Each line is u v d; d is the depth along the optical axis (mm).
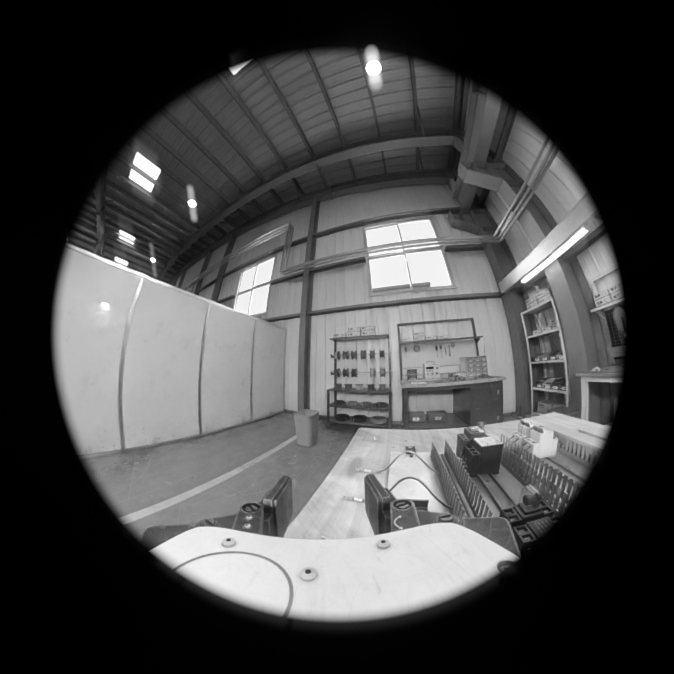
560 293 916
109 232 3673
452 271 2627
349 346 3111
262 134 2289
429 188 3130
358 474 296
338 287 3467
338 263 3404
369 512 67
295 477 1128
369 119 2060
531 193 851
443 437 424
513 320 1887
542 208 974
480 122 851
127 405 805
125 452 640
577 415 570
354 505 200
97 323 612
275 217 5021
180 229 5272
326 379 3142
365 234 3534
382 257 3251
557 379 1102
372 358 2908
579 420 184
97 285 586
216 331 2019
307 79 1151
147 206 3398
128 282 884
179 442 1222
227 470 1037
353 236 3629
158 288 1219
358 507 194
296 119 2090
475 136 1115
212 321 1961
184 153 2197
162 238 5747
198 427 1527
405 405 1899
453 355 2399
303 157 3225
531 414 1385
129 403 829
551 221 918
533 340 1713
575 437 113
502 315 2150
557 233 708
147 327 1112
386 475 283
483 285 2368
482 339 2242
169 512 398
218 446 1414
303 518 167
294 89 1348
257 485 940
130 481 425
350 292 3338
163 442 1053
